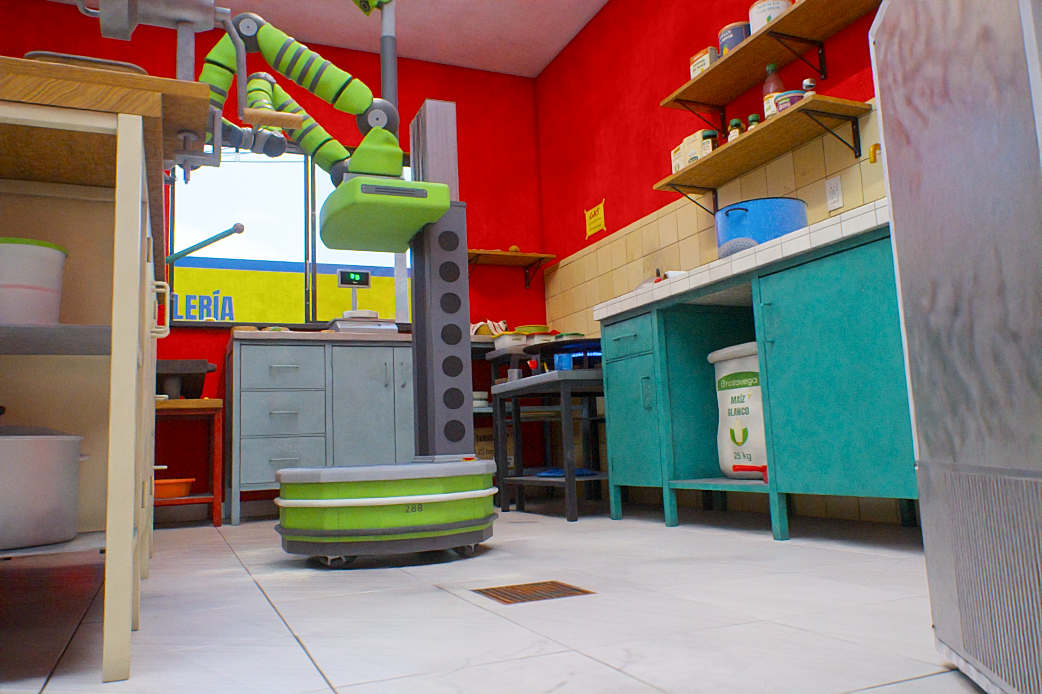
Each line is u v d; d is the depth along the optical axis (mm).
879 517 2625
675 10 3750
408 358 4045
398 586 1766
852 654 1064
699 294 2632
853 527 2527
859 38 2736
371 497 2046
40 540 1164
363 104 2183
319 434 3817
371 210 2233
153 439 2393
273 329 3987
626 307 3003
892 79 1019
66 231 1475
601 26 4403
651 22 3939
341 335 3900
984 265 756
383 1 2532
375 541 2034
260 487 3682
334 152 2629
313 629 1367
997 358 741
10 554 1084
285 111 2608
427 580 1832
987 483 783
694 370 2916
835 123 2777
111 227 1506
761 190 3177
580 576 1797
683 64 3684
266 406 3738
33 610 1659
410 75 4862
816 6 2646
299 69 2143
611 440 3143
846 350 2051
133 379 1145
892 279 1926
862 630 1193
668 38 3800
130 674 1119
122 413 1133
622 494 4001
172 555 2550
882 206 1925
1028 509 691
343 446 3853
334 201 2260
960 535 879
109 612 1092
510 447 4410
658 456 2838
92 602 1742
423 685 1006
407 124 4808
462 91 4987
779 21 2732
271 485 3702
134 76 1213
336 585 1816
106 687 1058
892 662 1020
